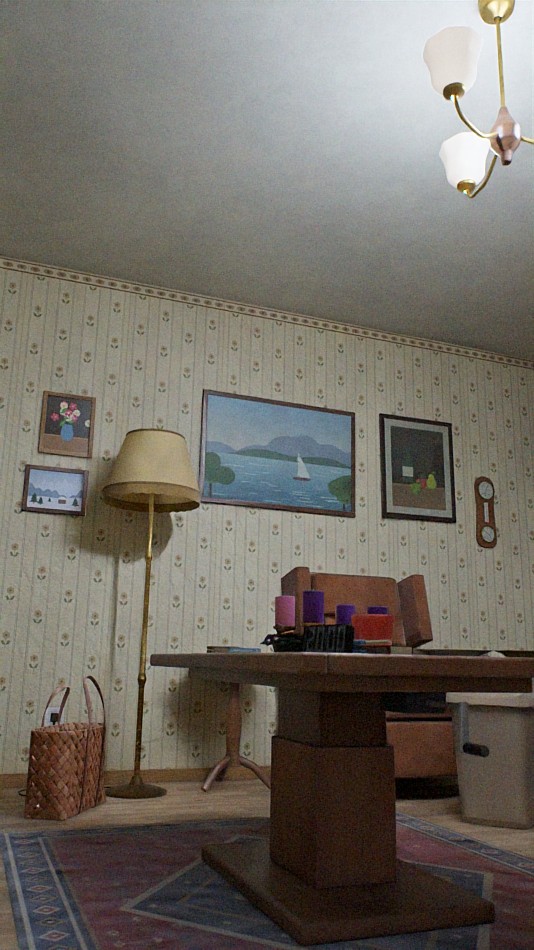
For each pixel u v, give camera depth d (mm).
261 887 1771
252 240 3651
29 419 3712
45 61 2580
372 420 4441
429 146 2964
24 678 3456
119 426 3872
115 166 3123
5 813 2797
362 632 1801
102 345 3930
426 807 3081
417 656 1461
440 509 4464
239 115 2817
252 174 3156
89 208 3418
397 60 2545
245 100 2741
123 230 3588
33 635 3509
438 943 1564
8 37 2483
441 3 2322
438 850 2349
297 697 2006
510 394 4868
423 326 4542
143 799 3131
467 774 2806
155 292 4105
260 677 1822
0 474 3607
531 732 2780
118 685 3601
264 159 3061
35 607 3538
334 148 2987
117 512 3774
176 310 4128
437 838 2512
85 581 3647
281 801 1997
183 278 4028
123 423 3883
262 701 3841
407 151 2996
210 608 3845
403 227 3517
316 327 4435
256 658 1583
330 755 1846
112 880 1962
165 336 4071
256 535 4021
